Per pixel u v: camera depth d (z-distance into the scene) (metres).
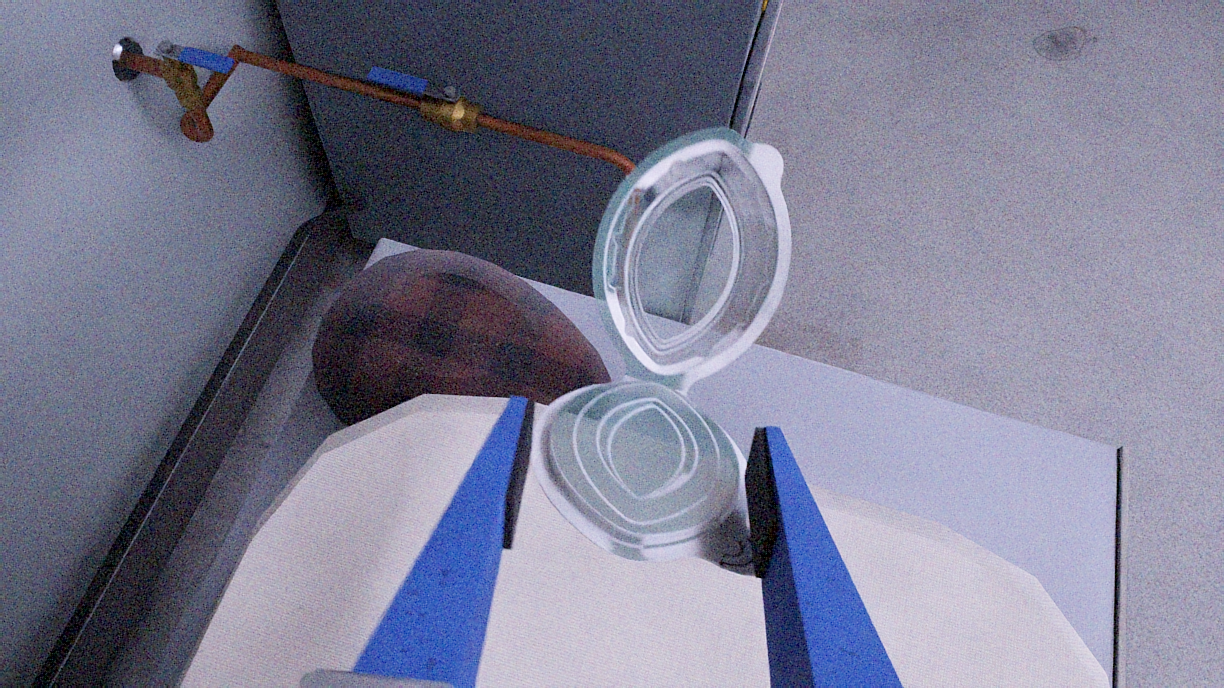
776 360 0.644
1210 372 1.566
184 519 1.316
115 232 0.993
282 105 1.264
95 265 0.976
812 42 1.897
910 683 0.364
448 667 0.131
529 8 0.954
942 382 1.522
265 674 0.350
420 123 1.173
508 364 0.534
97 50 0.888
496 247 1.376
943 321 1.581
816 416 0.625
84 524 1.088
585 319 0.650
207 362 1.263
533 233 1.315
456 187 1.272
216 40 1.072
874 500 0.598
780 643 0.161
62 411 0.990
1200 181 1.780
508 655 0.359
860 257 1.636
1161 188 1.764
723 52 0.930
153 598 1.271
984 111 1.833
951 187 1.730
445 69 1.072
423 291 0.554
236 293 1.287
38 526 1.005
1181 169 1.792
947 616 0.378
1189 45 1.971
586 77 1.017
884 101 1.828
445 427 0.404
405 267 0.567
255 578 0.367
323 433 0.595
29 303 0.895
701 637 0.367
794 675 0.148
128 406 1.109
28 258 0.877
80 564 1.103
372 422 0.406
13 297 0.872
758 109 1.795
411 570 0.148
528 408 0.196
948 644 0.372
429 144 1.205
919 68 1.881
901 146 1.772
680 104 1.010
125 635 1.242
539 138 1.042
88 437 1.048
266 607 0.362
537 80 1.043
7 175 0.823
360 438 0.399
